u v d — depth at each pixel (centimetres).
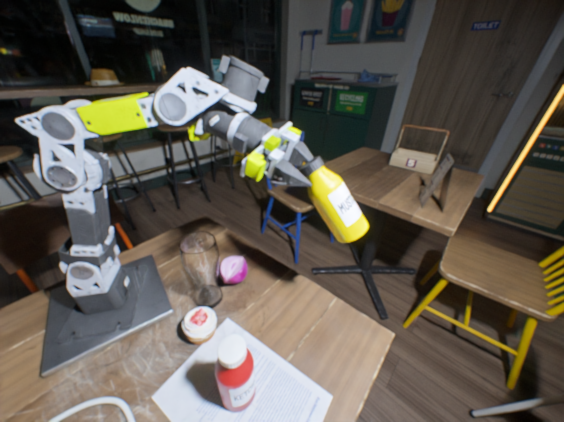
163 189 266.4
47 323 49.2
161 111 32.6
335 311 54.0
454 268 107.8
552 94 189.5
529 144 182.7
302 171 36.3
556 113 195.5
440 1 226.1
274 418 37.5
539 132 177.3
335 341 48.2
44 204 86.6
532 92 208.3
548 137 173.5
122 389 40.6
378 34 268.7
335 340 48.3
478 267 108.7
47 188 201.3
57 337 46.7
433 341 124.4
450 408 100.3
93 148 37.9
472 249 119.4
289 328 50.3
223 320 51.6
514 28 202.5
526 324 95.7
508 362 116.5
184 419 37.2
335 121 282.5
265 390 40.7
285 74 350.4
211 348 46.5
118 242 187.2
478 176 123.1
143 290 56.5
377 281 158.1
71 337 46.6
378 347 47.3
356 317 52.8
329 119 285.8
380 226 137.5
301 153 38.8
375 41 272.7
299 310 54.0
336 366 44.2
